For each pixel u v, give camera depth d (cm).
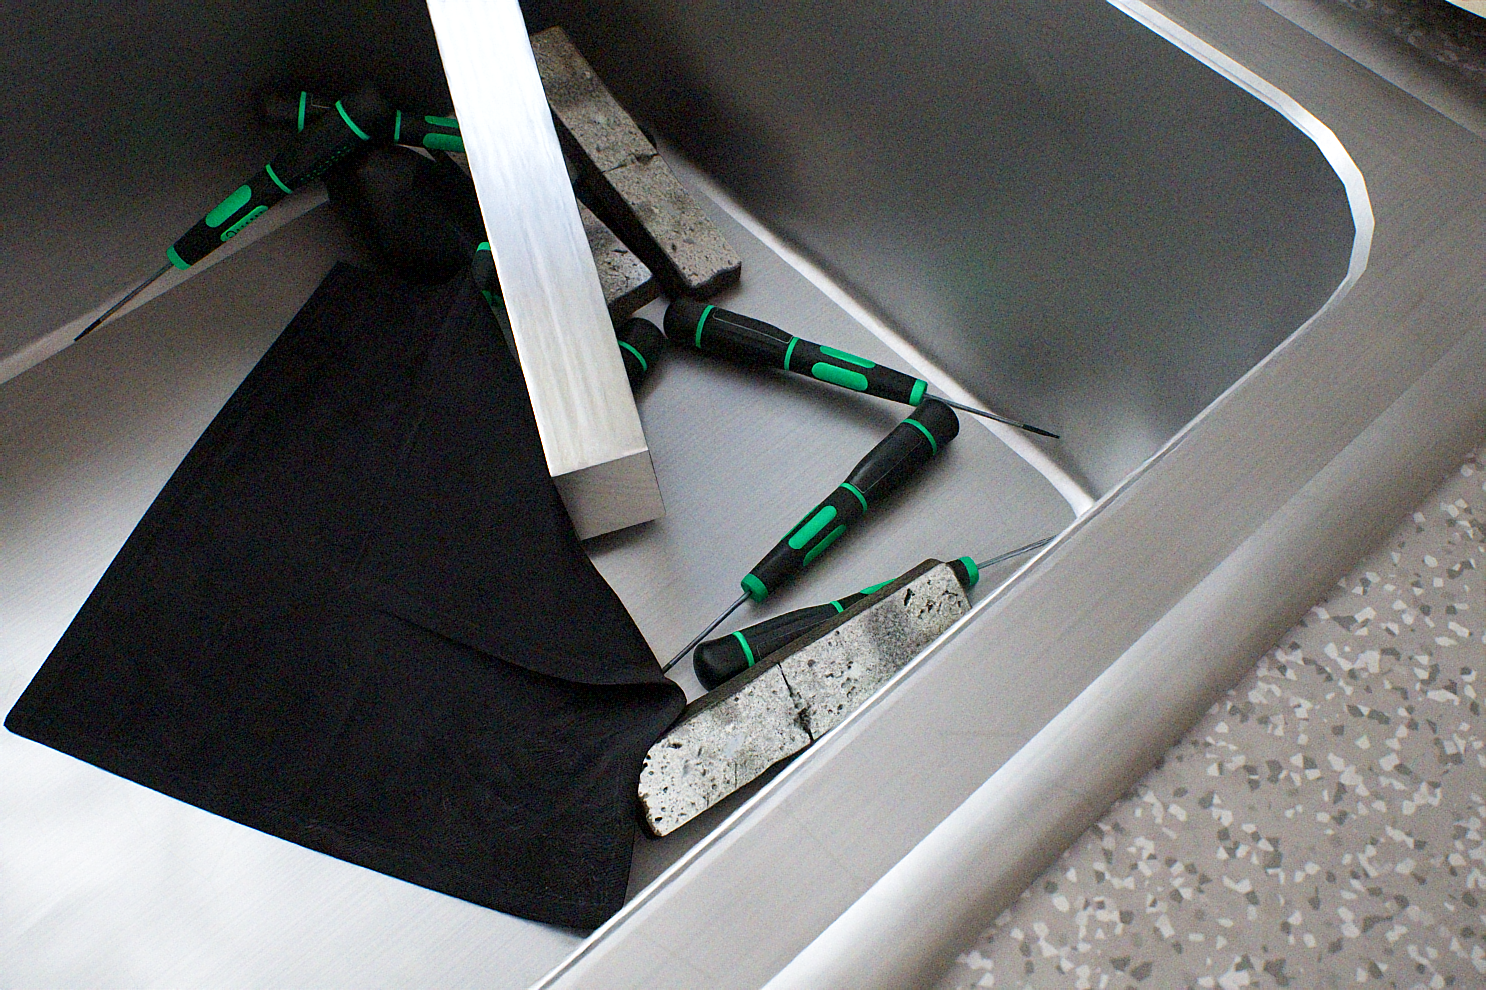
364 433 49.9
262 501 48.8
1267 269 38.3
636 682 43.7
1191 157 38.9
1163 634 27.5
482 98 47.0
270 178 50.8
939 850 25.1
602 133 54.7
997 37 41.9
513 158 46.1
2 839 42.6
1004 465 50.6
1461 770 26.4
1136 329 44.0
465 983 40.6
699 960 24.1
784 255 55.6
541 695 45.3
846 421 51.5
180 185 52.5
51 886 41.8
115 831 42.8
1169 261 41.5
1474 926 24.9
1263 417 30.4
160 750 44.1
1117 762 26.0
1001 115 43.5
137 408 51.2
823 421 51.4
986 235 46.9
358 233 52.5
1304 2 37.6
